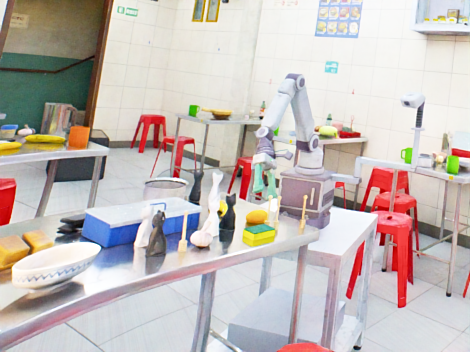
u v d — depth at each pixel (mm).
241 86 5277
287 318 1762
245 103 5236
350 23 4575
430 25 3759
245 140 5199
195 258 1119
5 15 4806
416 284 2799
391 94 4182
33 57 6024
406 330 2229
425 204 3833
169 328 1982
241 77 5299
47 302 885
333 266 1545
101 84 5572
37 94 6080
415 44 4113
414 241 3602
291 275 2711
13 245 1049
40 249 1046
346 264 2985
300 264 1445
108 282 947
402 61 4166
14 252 1020
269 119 1568
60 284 932
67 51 6327
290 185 1798
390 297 2578
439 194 3774
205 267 1114
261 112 4944
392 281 2802
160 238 1112
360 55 4450
